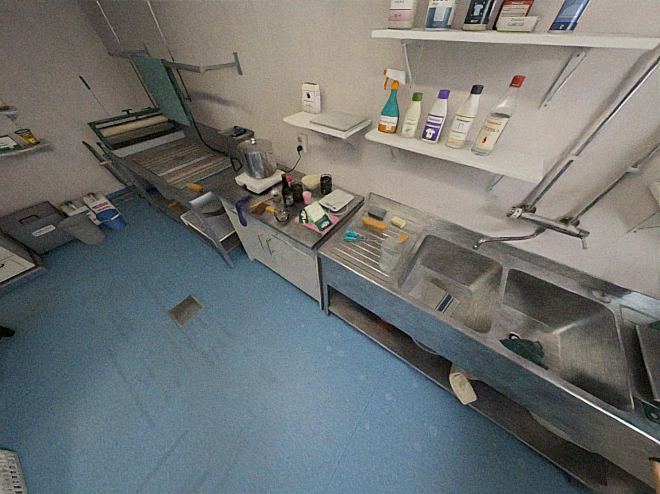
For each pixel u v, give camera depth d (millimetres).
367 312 1664
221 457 1255
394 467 1229
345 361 1607
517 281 1128
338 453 1268
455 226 1236
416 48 873
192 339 1715
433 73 889
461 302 1268
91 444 1293
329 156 1487
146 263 2243
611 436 748
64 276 2129
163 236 2519
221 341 1705
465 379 1339
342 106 1209
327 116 1147
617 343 851
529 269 1087
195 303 2043
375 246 1203
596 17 606
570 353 1022
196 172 1965
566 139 783
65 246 2407
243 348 1669
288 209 1421
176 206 2538
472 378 1355
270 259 1848
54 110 2346
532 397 869
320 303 1786
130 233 2553
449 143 896
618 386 771
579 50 651
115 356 1628
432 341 1056
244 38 1311
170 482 1188
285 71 1285
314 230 1282
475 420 1373
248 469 1222
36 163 2403
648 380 724
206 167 2030
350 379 1527
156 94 1748
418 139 967
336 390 1482
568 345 1055
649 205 763
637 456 734
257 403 1431
